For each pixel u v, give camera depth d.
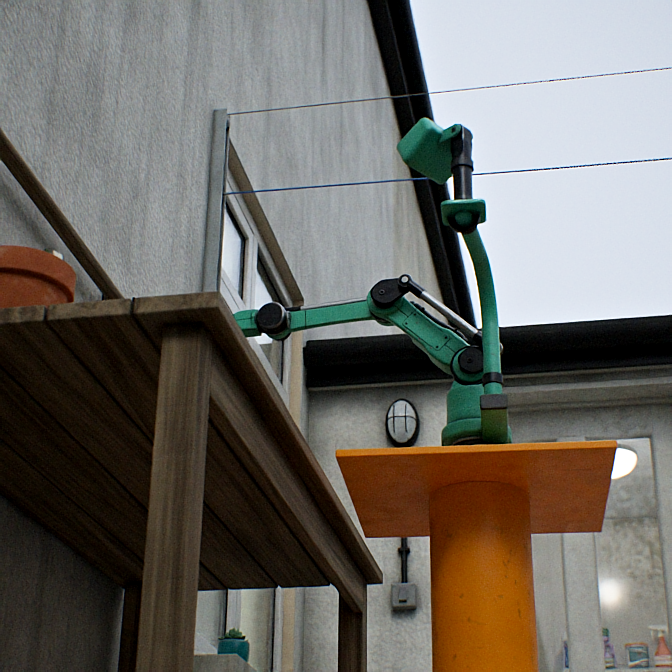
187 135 3.459
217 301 1.523
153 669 1.374
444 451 1.832
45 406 1.800
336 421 4.775
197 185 3.522
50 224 2.405
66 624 2.416
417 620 4.395
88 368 1.695
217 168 3.658
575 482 1.933
